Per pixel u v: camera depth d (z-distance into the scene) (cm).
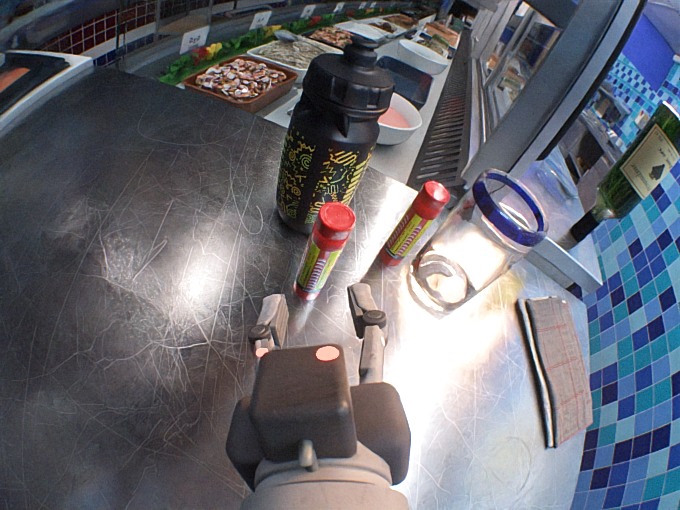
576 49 18.3
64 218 23.9
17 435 11.4
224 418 20.0
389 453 7.1
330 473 6.0
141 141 32.5
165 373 20.4
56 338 18.0
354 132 21.3
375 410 8.0
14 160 24.7
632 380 79.3
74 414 15.5
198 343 22.5
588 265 37.8
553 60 20.9
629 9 9.9
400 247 29.3
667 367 60.3
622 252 119.5
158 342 21.5
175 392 19.9
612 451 68.1
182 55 55.3
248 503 5.4
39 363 16.1
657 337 73.8
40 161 26.2
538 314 33.1
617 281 117.2
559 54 19.9
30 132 28.0
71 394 16.3
